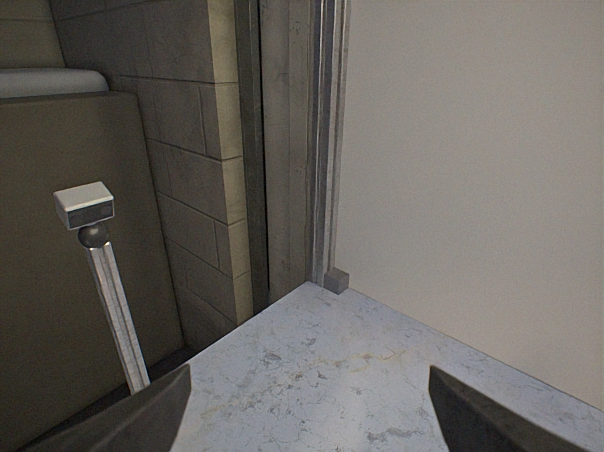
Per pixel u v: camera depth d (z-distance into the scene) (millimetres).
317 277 710
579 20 352
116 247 1258
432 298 588
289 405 470
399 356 550
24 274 1059
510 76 410
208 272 1236
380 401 477
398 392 491
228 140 945
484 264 508
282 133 902
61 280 1147
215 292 1252
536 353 499
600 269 413
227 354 550
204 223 1135
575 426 444
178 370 110
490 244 492
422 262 578
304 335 590
